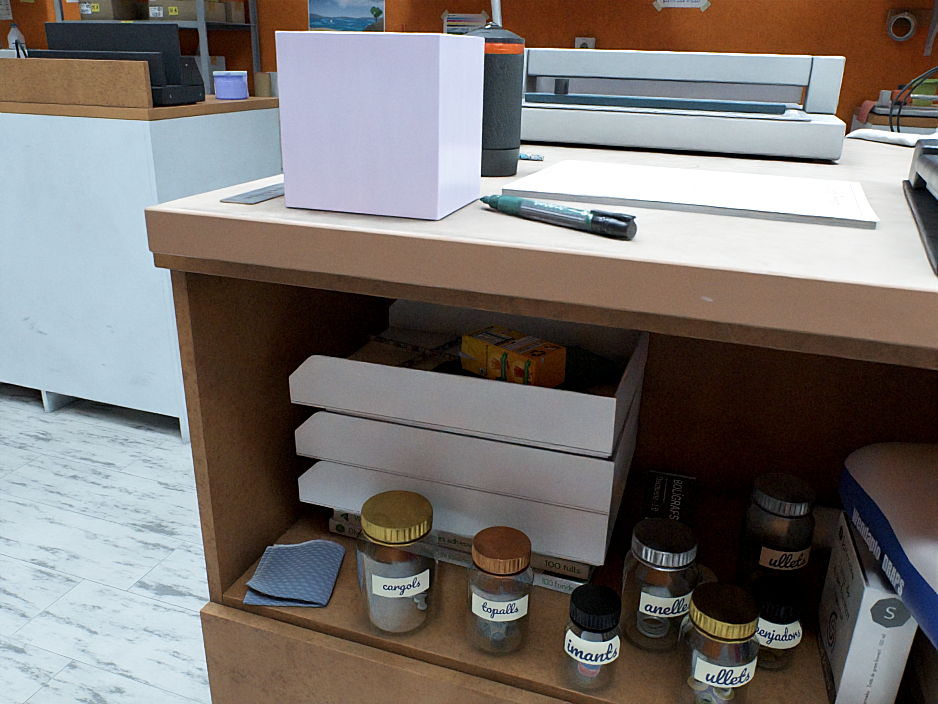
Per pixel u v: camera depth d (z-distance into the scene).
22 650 1.446
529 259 0.501
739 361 0.982
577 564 0.831
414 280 0.533
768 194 0.674
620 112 0.999
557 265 0.496
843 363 0.941
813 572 0.885
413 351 0.967
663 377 1.023
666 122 0.984
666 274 0.475
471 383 0.750
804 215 0.594
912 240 0.547
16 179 2.100
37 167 2.062
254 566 0.872
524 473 0.770
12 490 1.964
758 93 1.113
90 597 1.592
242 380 0.806
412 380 0.771
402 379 0.774
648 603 0.737
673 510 0.938
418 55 0.527
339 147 0.568
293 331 0.889
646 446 1.064
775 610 0.717
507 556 0.717
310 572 0.843
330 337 0.977
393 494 0.784
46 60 1.944
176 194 2.028
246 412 0.822
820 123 0.927
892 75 3.124
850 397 0.952
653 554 0.725
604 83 1.178
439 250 0.519
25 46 4.383
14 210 2.140
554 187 0.680
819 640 0.766
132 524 1.839
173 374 2.148
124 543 1.768
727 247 0.511
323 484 0.857
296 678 0.801
